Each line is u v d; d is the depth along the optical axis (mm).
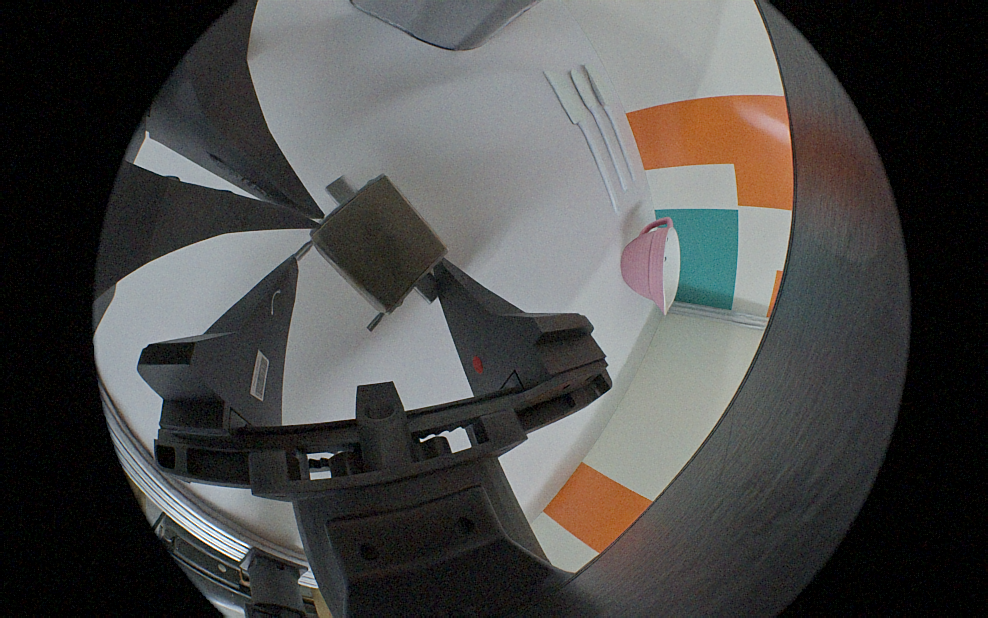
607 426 491
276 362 65
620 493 359
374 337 166
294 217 51
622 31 208
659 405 458
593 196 311
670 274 397
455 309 108
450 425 54
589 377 80
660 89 271
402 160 152
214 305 83
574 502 389
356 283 87
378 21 88
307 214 60
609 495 367
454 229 192
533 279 260
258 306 52
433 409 65
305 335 132
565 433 372
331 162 120
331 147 117
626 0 136
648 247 327
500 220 220
